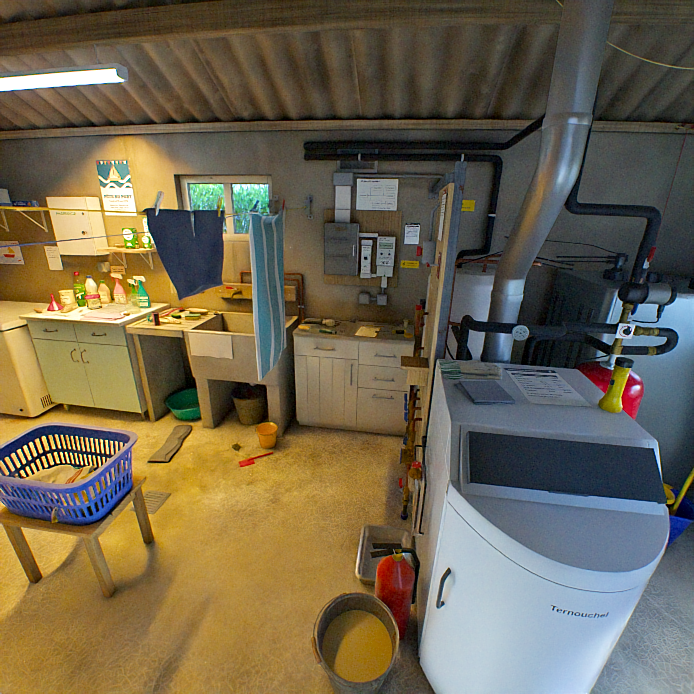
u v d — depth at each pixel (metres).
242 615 1.500
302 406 2.771
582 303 2.012
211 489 2.200
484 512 0.902
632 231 2.338
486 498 0.948
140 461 2.425
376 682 1.081
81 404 2.874
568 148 1.032
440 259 1.475
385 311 2.793
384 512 2.065
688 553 1.814
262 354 1.907
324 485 2.263
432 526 1.263
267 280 1.868
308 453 2.566
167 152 2.613
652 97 1.981
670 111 2.062
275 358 2.079
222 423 2.901
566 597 0.785
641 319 1.766
